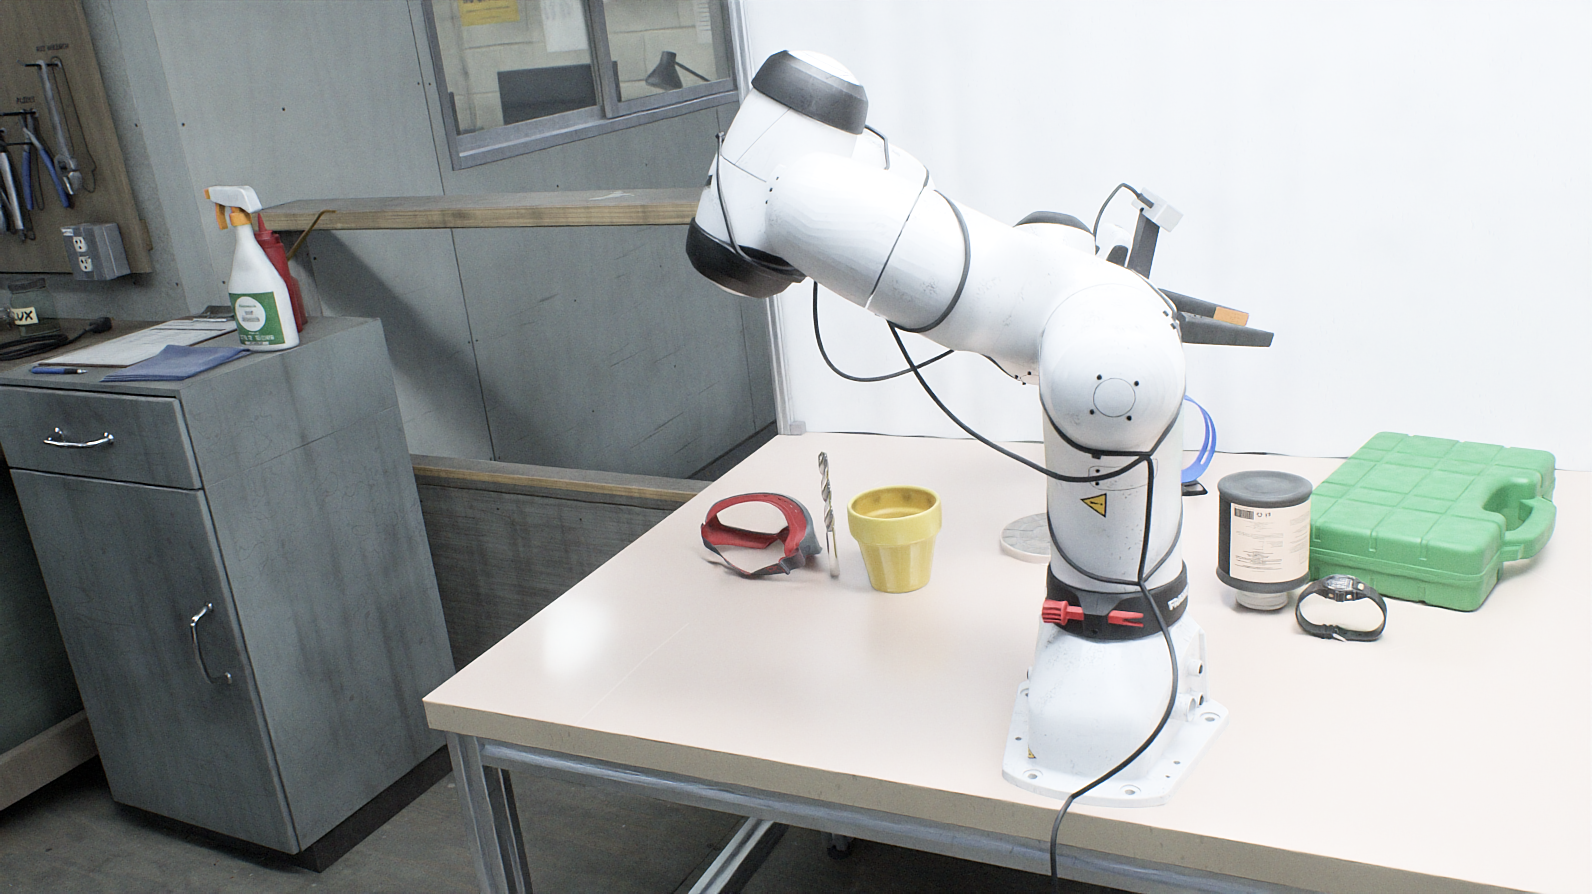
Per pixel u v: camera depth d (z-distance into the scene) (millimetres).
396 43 2974
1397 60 1549
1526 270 1559
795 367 2029
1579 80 1478
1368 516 1379
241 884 2373
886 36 1799
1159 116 1681
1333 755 1113
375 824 2484
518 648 1462
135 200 2646
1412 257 1610
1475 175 1552
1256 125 1638
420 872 2350
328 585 2335
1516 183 1535
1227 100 1640
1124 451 1026
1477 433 1647
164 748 2394
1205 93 1651
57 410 2197
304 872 2387
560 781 2578
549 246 3474
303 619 2292
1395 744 1118
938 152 1819
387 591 2457
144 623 2288
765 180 1141
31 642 2591
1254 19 1598
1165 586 1124
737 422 4348
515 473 2580
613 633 1472
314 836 2346
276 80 2704
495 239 3295
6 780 2505
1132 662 1108
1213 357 1758
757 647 1404
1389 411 1684
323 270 2841
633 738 1264
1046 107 1738
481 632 2765
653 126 3836
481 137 3305
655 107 3881
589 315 3639
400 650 2495
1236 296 1714
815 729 1239
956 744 1190
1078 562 1128
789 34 1856
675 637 1447
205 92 2565
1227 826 1040
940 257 1057
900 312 1086
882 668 1334
